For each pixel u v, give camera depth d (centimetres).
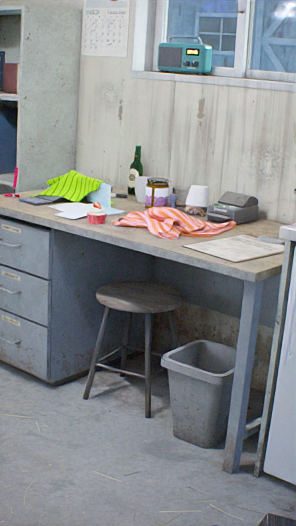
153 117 312.1
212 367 269.7
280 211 281.8
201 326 318.3
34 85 317.1
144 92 312.4
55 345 290.1
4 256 293.0
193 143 301.6
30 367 296.7
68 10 319.2
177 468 243.6
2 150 345.9
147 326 272.0
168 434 266.0
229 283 297.9
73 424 269.6
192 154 303.1
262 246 243.6
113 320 312.0
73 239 282.9
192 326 321.5
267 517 187.7
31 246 281.0
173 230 254.1
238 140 287.4
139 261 314.8
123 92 320.0
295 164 273.3
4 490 225.0
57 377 295.5
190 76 294.9
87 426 268.8
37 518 211.9
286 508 222.4
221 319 310.6
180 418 258.8
